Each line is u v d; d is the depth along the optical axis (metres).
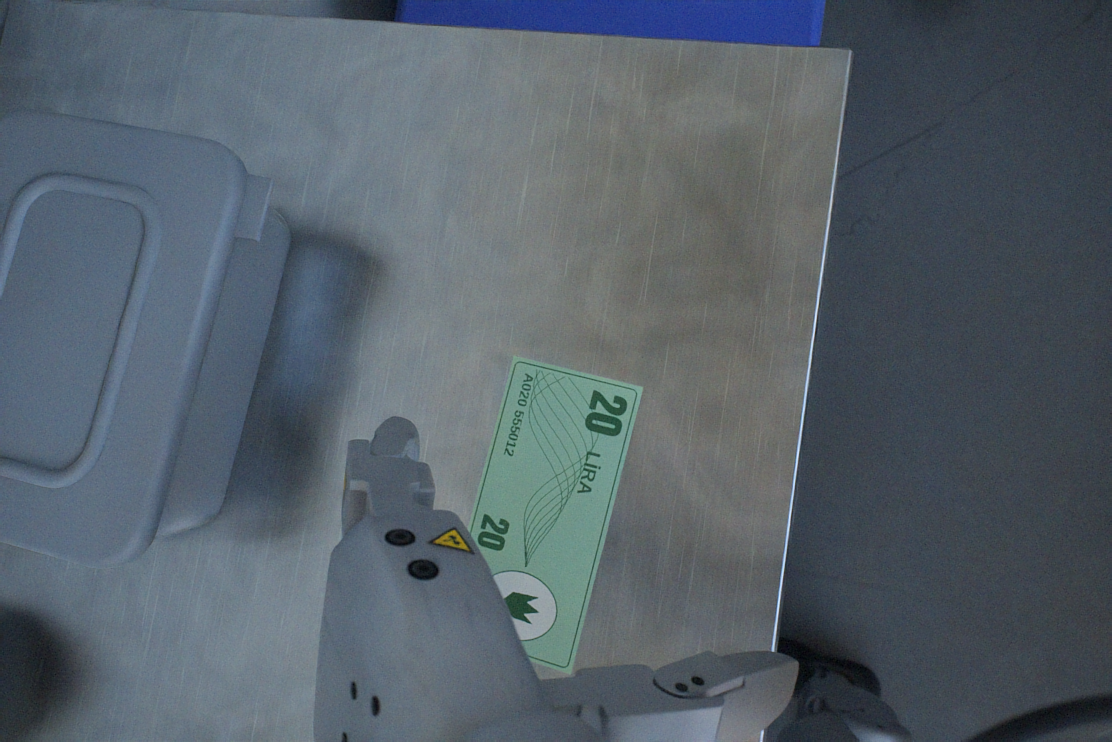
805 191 0.449
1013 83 1.295
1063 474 1.215
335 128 0.504
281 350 0.492
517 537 0.453
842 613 1.243
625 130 0.472
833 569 1.253
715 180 0.459
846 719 0.874
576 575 0.445
